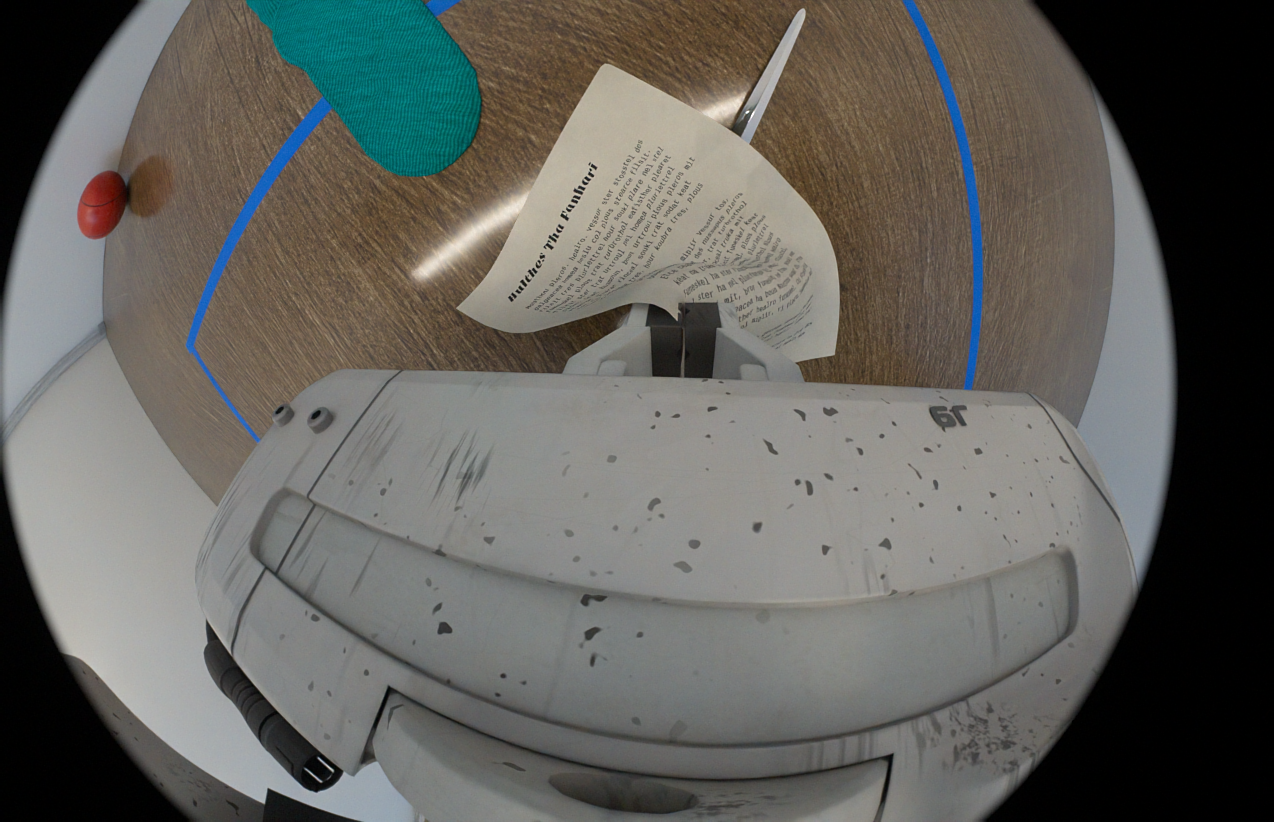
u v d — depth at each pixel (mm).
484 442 53
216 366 233
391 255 175
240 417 267
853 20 78
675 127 131
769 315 130
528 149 144
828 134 122
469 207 160
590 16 104
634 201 151
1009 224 110
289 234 166
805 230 149
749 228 152
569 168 147
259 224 160
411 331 200
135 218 134
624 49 113
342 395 70
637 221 155
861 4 69
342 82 113
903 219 136
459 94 125
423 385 67
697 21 100
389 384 70
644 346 90
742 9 92
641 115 130
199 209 147
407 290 186
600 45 113
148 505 279
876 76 95
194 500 391
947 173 112
